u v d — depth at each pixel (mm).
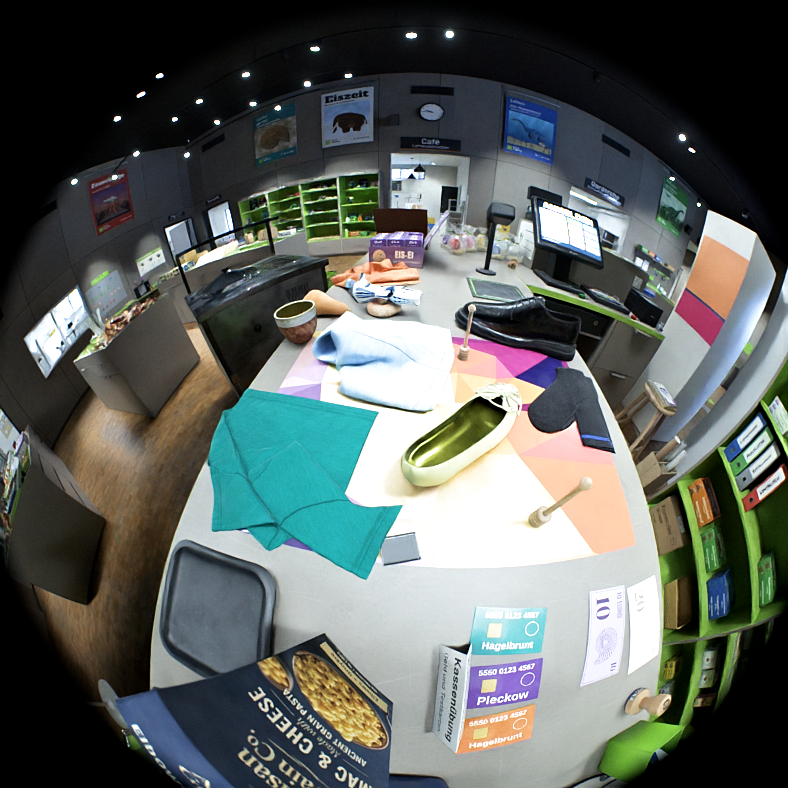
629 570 190
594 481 279
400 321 519
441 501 271
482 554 230
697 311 719
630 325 794
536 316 425
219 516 239
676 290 3841
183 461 1312
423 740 94
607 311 784
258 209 3465
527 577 210
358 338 372
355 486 281
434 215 7759
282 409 353
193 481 1226
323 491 260
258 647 148
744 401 454
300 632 172
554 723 82
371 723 76
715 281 455
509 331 462
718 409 749
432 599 202
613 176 1955
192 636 134
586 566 207
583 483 167
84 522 611
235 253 2275
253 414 347
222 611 166
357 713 81
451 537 244
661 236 2427
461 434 310
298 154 2712
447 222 5322
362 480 286
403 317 543
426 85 1382
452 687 122
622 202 2357
